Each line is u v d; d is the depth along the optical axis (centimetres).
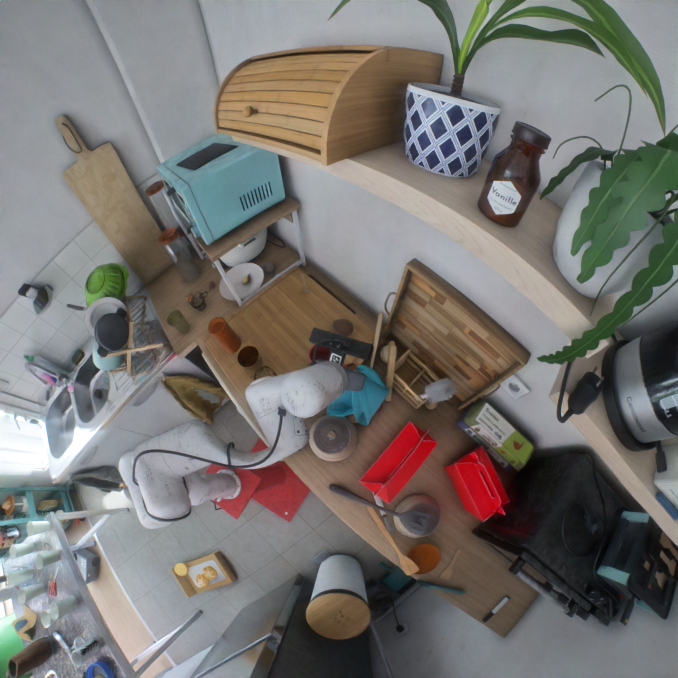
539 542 37.2
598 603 23.7
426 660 51.5
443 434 83.0
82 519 115.1
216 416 173.9
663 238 8.0
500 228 23.4
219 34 39.1
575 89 13.9
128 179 72.0
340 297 108.4
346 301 107.5
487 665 35.4
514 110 22.3
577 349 19.4
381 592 115.7
